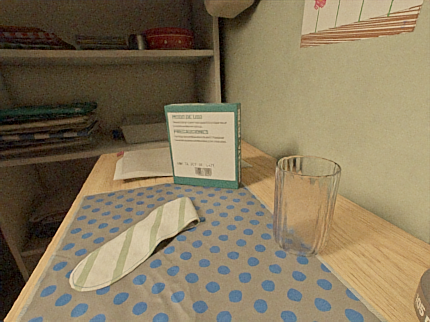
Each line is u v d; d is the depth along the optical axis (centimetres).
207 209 36.3
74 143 79.9
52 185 108.6
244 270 24.4
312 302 20.6
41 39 70.6
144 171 48.8
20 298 22.4
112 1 92.6
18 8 85.4
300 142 49.1
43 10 87.5
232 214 34.7
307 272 23.8
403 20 27.2
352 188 37.7
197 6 91.8
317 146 44.2
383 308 20.0
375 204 34.1
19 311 21.1
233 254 26.7
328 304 20.4
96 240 30.1
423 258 25.2
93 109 93.7
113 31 96.0
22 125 72.9
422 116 26.7
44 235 90.3
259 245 28.0
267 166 53.3
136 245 28.4
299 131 48.8
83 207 38.4
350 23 33.6
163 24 100.6
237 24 69.8
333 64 37.7
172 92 111.2
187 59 91.0
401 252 26.1
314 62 41.7
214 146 40.4
